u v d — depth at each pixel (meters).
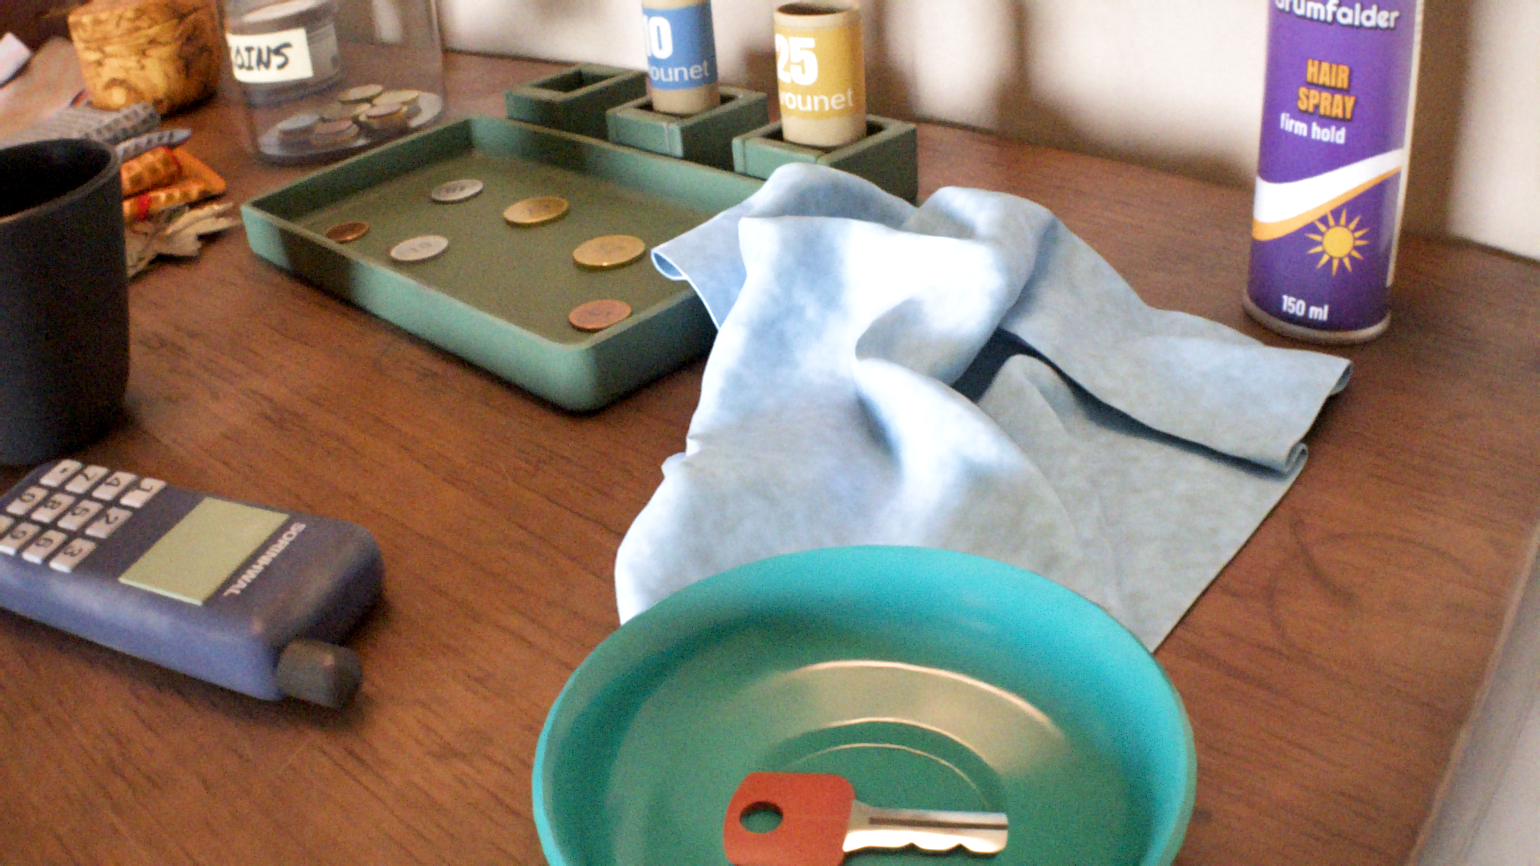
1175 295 0.379
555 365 0.335
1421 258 0.393
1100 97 0.494
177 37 0.667
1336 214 0.325
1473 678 0.225
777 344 0.335
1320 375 0.313
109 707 0.249
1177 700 0.193
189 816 0.221
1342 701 0.225
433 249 0.440
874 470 0.304
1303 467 0.294
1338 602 0.250
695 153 0.457
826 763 0.219
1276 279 0.347
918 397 0.288
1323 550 0.266
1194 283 0.385
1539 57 0.364
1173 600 0.255
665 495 0.260
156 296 0.447
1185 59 0.460
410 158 0.512
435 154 0.521
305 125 0.580
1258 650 0.241
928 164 0.490
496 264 0.427
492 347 0.356
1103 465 0.300
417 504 0.311
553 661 0.257
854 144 0.414
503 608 0.273
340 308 0.418
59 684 0.256
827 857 0.198
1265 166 0.338
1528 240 0.396
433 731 0.241
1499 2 0.365
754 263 0.333
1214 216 0.431
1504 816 0.502
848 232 0.345
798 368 0.337
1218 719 0.226
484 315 0.352
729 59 0.616
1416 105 0.405
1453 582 0.251
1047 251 0.365
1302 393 0.306
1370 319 0.342
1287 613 0.249
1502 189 0.395
